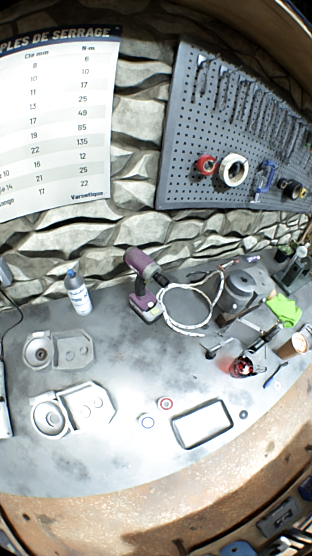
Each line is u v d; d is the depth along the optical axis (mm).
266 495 444
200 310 668
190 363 517
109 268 636
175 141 371
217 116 339
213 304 632
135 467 275
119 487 221
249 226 812
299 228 1123
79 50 111
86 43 100
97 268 610
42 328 521
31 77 117
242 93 284
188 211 596
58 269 533
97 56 140
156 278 460
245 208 701
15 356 425
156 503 503
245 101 286
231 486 589
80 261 554
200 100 291
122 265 654
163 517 400
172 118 318
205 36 127
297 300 768
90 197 414
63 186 357
